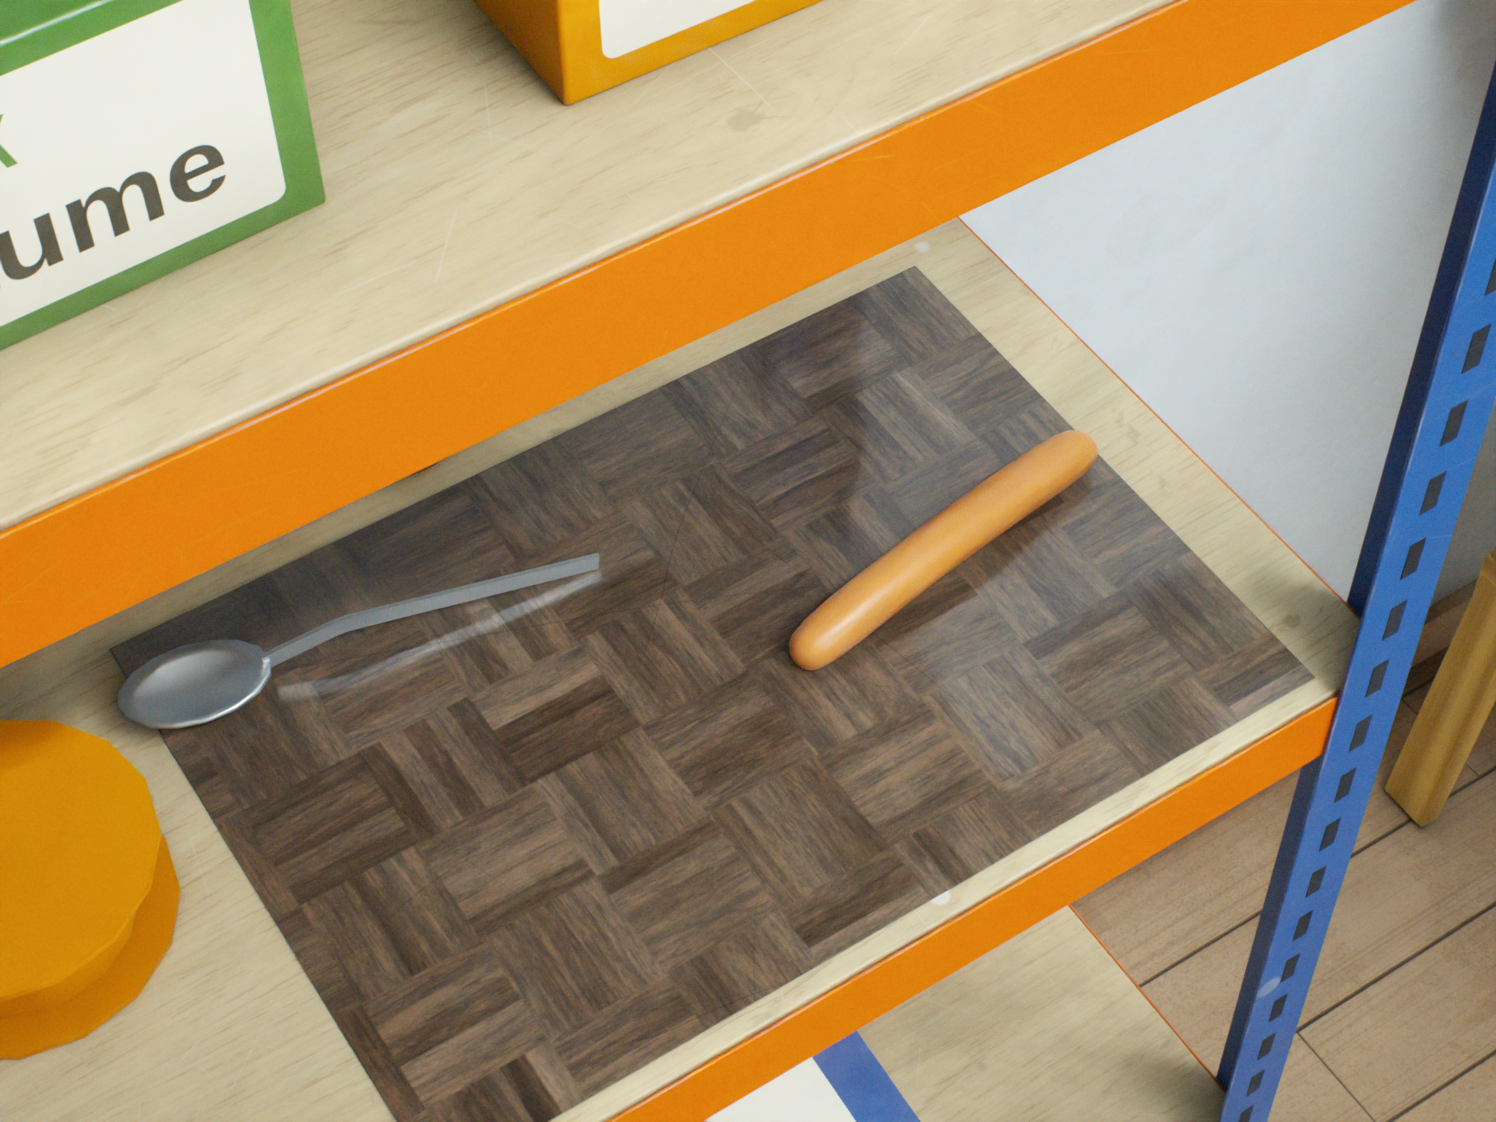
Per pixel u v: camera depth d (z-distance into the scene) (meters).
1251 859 2.057
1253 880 2.045
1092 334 1.564
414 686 1.030
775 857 0.978
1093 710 1.021
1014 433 1.113
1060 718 1.018
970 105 0.640
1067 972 1.414
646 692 1.027
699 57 0.645
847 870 0.975
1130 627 1.046
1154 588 1.059
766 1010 0.938
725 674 1.033
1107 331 1.571
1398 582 0.978
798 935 0.957
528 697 1.026
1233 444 1.759
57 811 0.943
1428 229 1.711
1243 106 1.491
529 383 0.616
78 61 0.542
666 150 0.624
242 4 0.558
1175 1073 1.375
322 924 0.961
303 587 1.062
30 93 0.540
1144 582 1.061
